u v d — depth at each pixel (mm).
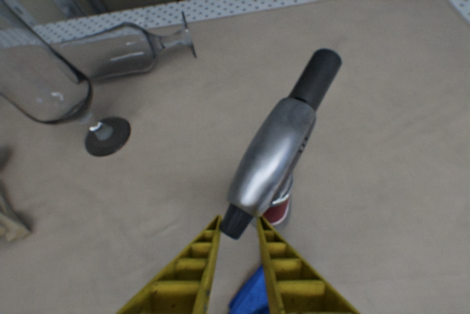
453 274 215
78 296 241
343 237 239
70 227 278
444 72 323
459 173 257
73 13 903
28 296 246
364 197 256
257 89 347
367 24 387
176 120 336
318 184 269
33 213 292
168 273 92
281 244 114
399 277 218
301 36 391
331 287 80
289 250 110
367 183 263
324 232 244
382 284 217
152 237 261
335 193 262
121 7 917
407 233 235
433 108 299
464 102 298
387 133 289
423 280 215
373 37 371
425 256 223
